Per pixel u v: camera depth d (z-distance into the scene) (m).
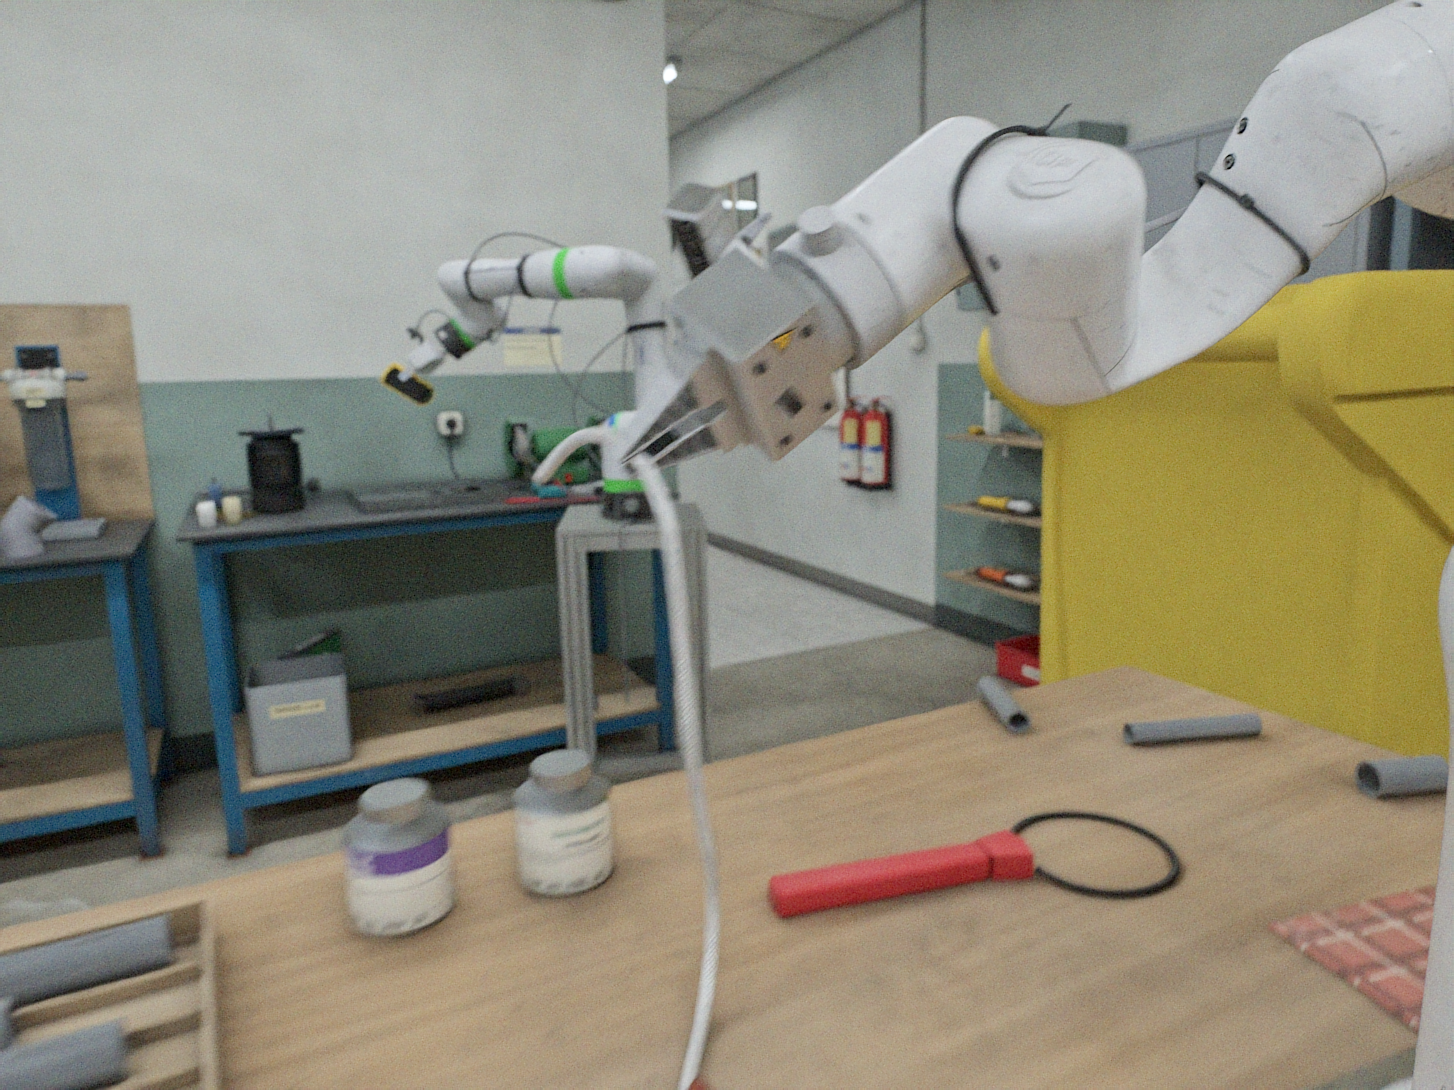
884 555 4.602
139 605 2.706
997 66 3.645
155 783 2.423
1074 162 0.411
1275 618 1.320
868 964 0.609
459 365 3.098
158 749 2.604
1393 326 1.036
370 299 2.944
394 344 2.995
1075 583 1.797
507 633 3.294
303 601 2.968
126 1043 0.523
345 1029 0.557
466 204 3.041
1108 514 1.679
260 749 2.400
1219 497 1.408
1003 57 3.613
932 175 0.465
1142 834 0.767
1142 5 3.056
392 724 2.758
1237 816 0.794
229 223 2.738
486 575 3.232
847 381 4.746
